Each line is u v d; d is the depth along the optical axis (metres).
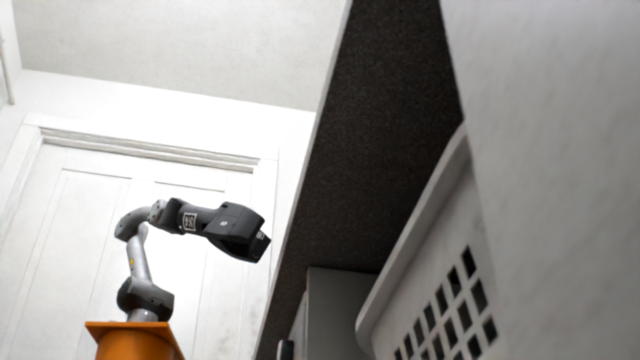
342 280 1.019
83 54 2.510
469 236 0.576
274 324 1.176
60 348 1.909
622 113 0.229
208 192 2.430
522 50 0.324
